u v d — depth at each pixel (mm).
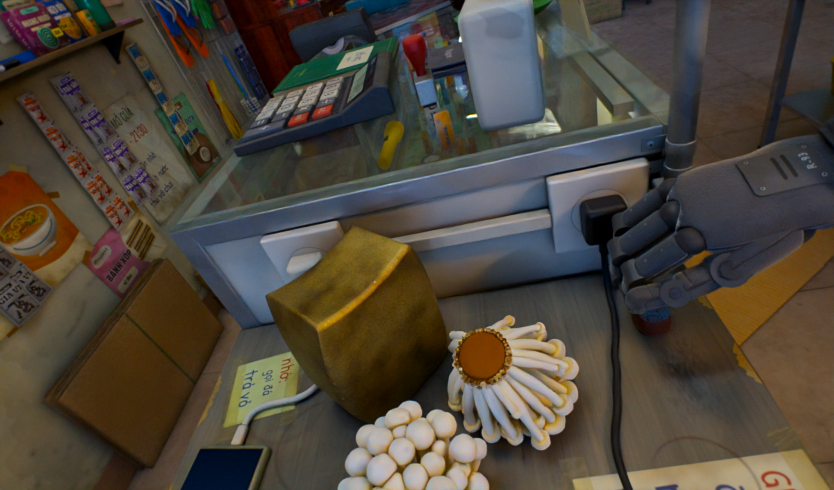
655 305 288
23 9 1189
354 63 701
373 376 343
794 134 1711
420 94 485
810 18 2487
